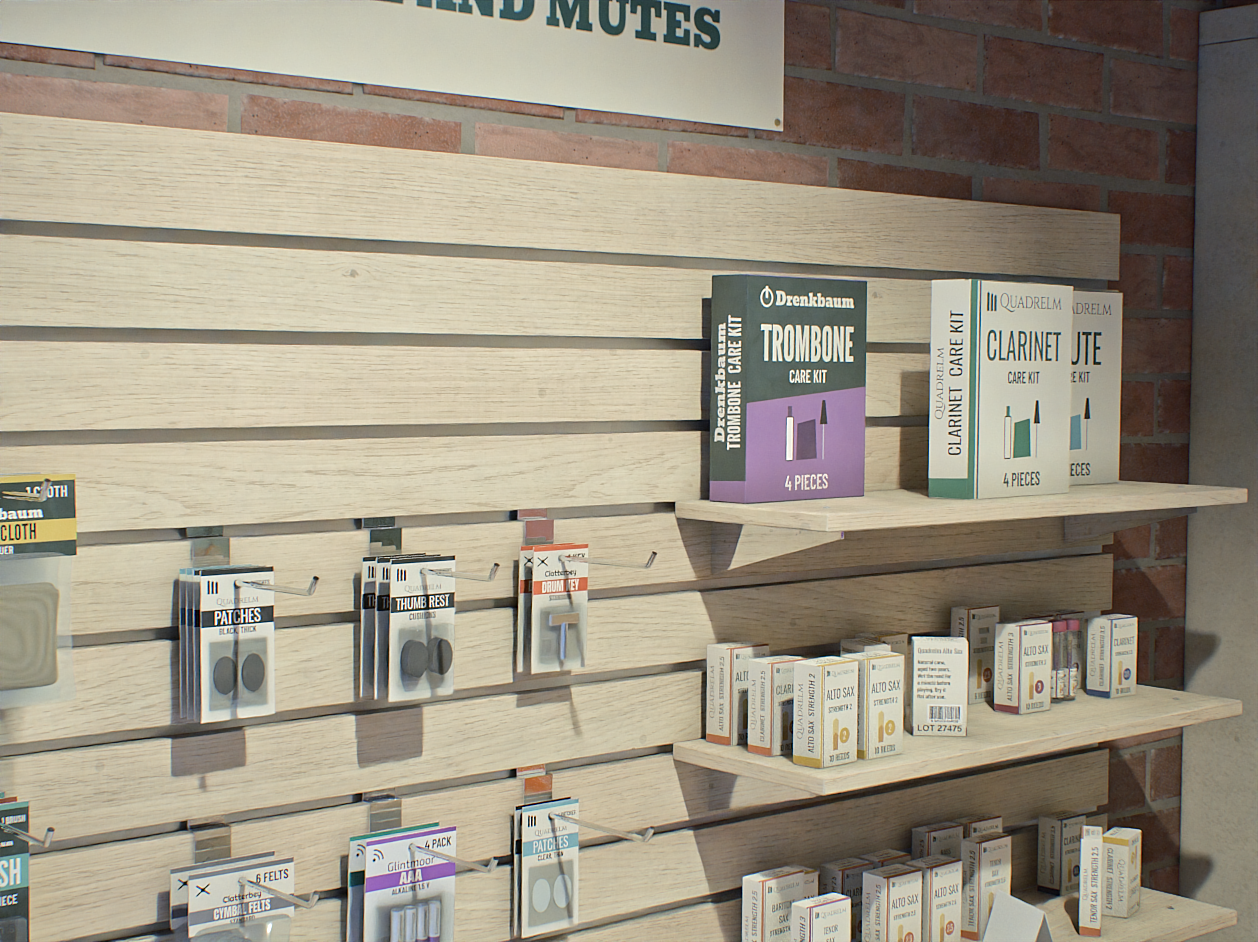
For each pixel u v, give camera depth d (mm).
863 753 1765
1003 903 1979
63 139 1430
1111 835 2087
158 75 1501
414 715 1653
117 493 1471
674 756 1841
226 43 1531
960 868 1955
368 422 1610
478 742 1698
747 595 1897
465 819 1693
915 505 1790
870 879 1899
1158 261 2342
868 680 1763
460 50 1674
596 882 1792
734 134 1887
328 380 1584
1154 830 2389
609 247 1765
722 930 1897
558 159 1752
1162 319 2350
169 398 1494
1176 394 2373
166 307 1489
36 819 1442
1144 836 2376
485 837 1708
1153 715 2006
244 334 1551
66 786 1456
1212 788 2382
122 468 1472
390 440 1625
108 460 1465
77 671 1457
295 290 1560
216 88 1533
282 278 1552
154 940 1508
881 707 1776
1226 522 2356
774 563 1919
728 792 1856
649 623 1818
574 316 1743
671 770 1844
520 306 1704
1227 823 2368
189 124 1518
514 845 1717
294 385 1564
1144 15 2297
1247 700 2341
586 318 1752
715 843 1886
